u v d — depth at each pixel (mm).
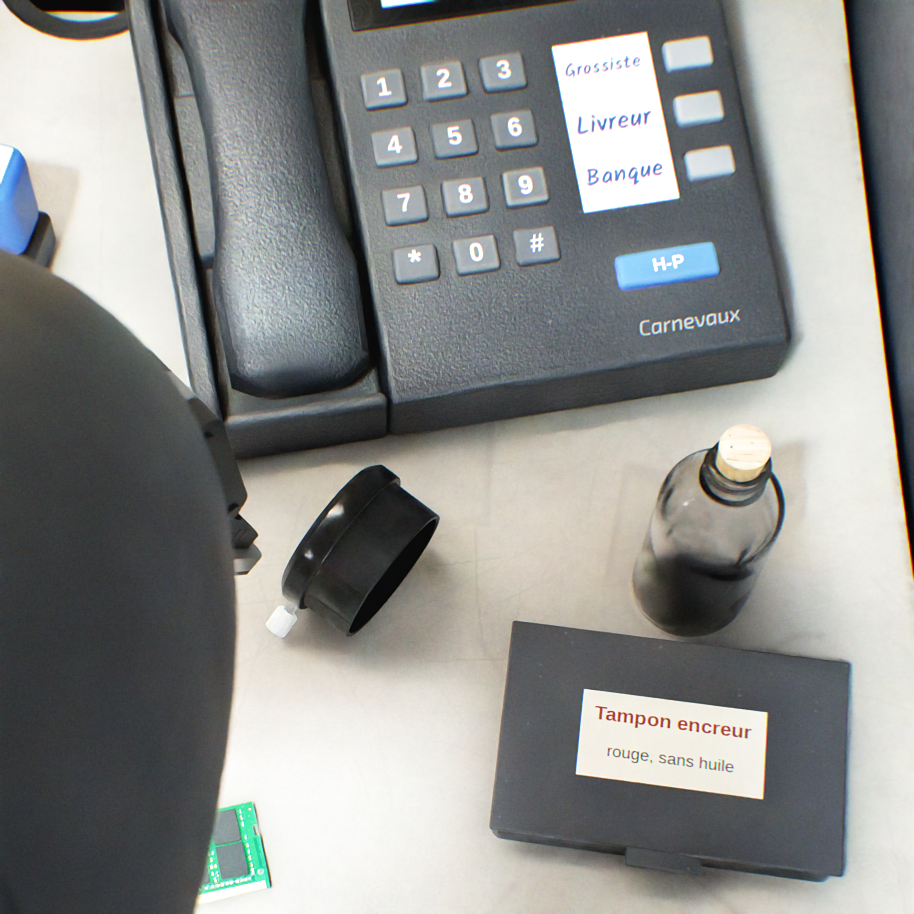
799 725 600
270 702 617
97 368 173
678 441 658
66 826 130
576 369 635
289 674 621
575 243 643
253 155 619
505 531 644
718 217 647
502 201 644
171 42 665
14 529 140
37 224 671
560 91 653
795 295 683
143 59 647
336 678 621
